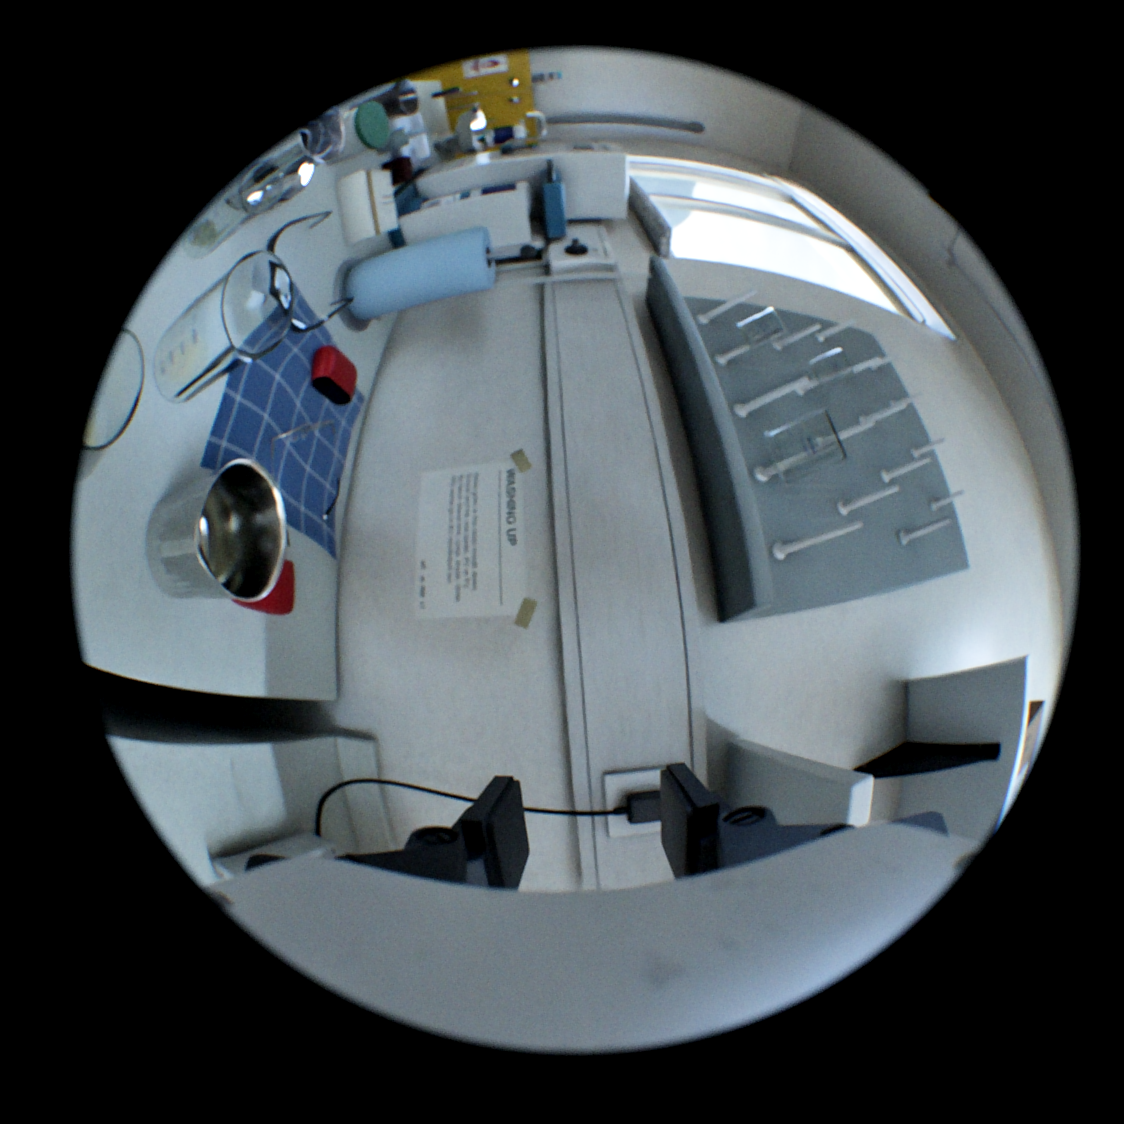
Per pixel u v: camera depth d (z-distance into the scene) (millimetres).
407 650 481
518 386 597
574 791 383
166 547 146
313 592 425
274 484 220
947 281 679
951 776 250
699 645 428
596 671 424
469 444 568
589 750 397
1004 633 414
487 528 524
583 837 363
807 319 628
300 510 404
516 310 662
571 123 1230
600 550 465
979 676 252
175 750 134
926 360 648
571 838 400
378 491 552
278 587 311
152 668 138
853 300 707
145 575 146
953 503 491
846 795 168
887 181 581
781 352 590
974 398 619
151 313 89
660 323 581
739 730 434
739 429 536
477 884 59
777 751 317
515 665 472
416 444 573
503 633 485
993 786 146
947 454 550
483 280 466
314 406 422
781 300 676
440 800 418
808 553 477
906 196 540
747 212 971
